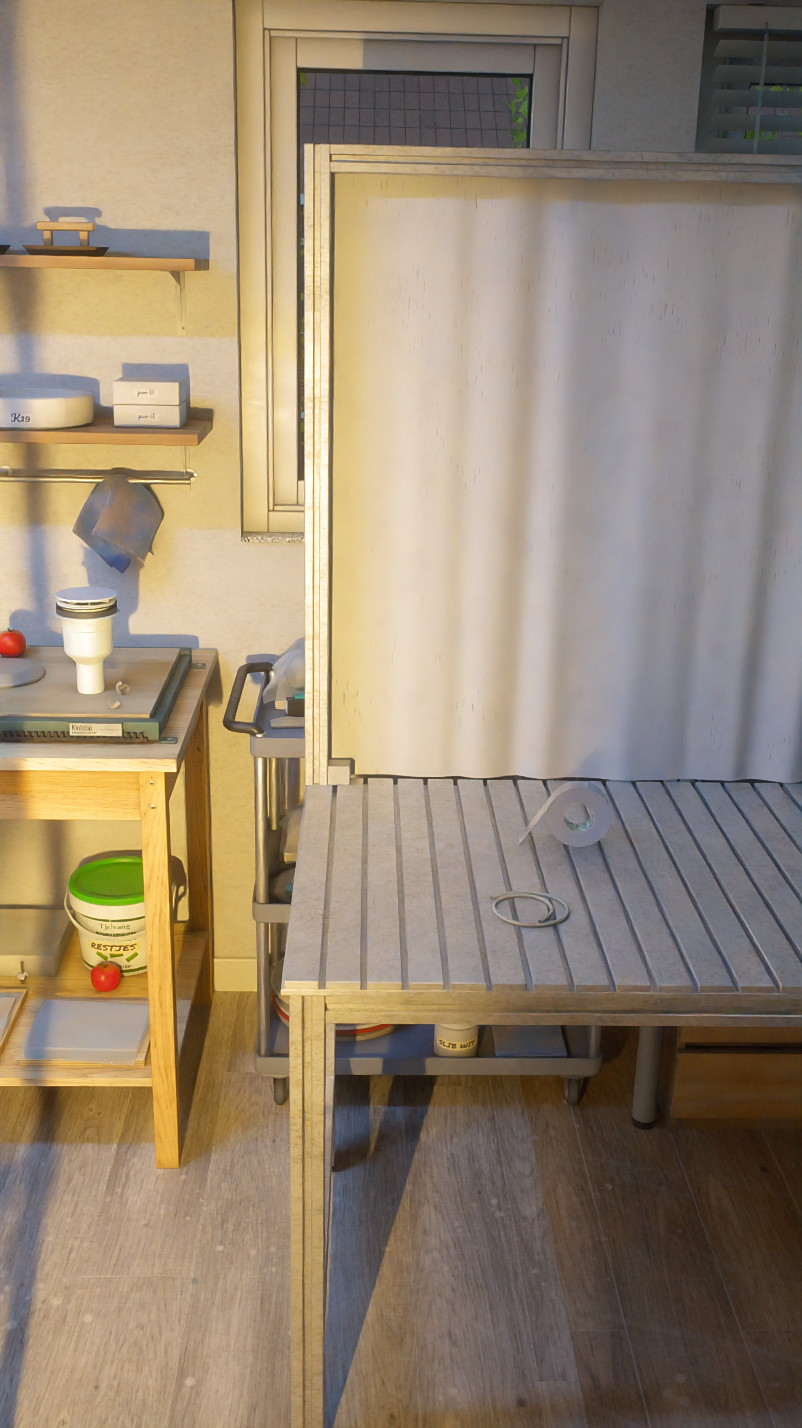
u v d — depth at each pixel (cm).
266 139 274.0
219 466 288.5
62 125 266.5
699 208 213.6
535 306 218.5
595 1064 276.3
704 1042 273.8
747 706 240.7
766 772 244.8
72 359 280.7
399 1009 177.0
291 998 175.3
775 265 216.5
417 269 216.0
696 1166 267.2
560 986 174.3
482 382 221.7
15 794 238.3
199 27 261.5
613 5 262.2
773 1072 271.5
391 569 232.0
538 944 184.1
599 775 244.2
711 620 235.5
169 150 268.4
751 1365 218.9
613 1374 216.5
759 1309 230.7
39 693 252.3
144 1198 254.8
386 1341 222.3
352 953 180.7
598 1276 237.5
